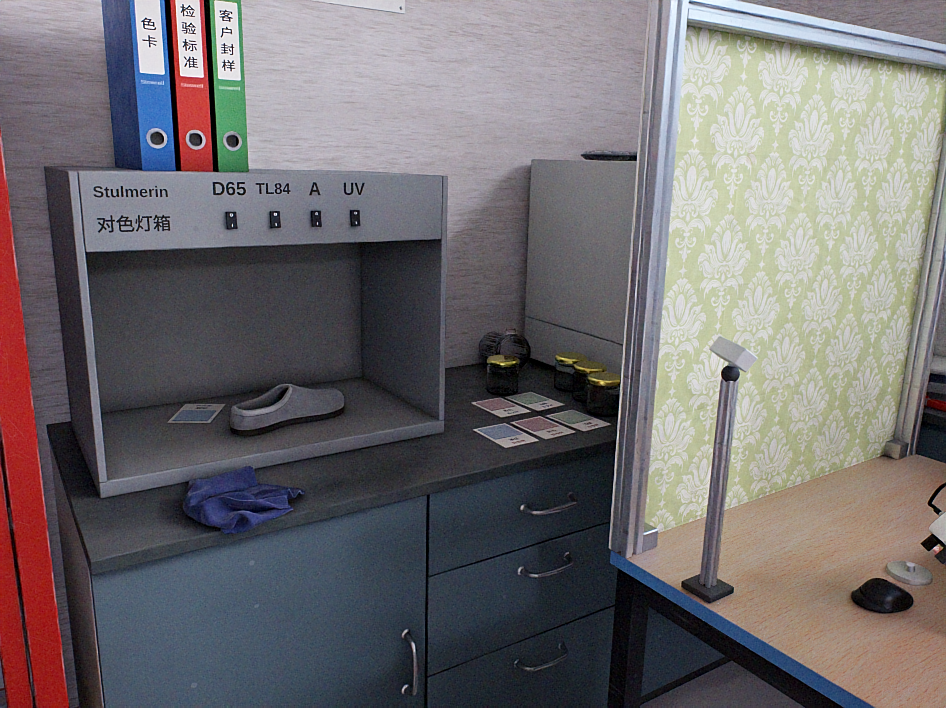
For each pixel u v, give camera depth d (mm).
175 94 1344
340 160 1954
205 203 1338
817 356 1635
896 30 2593
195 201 1328
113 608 1210
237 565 1309
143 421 1654
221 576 1297
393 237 1549
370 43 1931
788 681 1117
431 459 1567
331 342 1967
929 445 1990
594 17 2286
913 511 1579
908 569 1322
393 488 1425
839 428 1748
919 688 1038
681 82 1188
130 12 1273
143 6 1281
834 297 1623
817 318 1604
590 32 2290
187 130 1360
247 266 1808
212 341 1801
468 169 2163
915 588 1287
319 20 1850
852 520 1532
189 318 1761
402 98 2010
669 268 1320
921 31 2527
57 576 1798
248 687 1371
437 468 1522
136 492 1380
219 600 1305
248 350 1853
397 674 1550
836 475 1756
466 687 1662
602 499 1769
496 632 1676
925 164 1714
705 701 2142
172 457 1462
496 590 1649
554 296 2201
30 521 1035
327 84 1894
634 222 1252
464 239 2206
